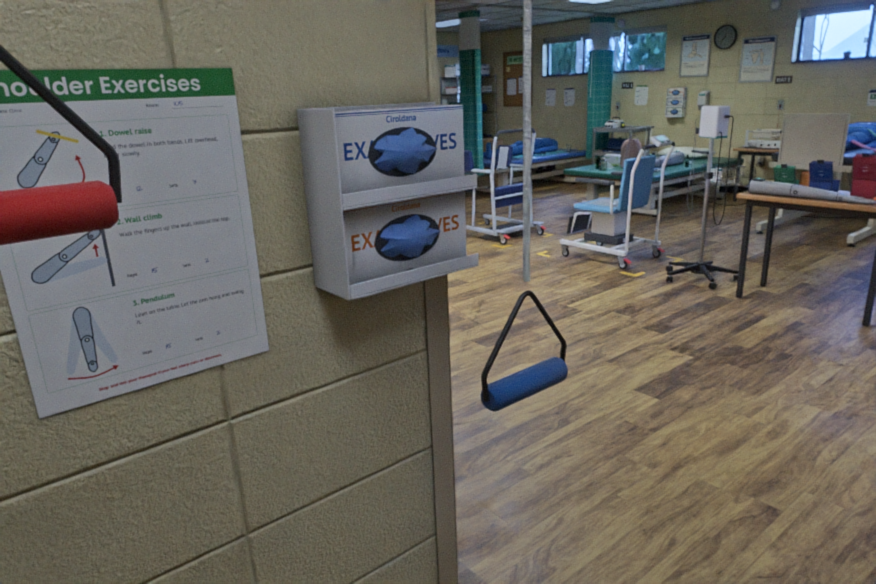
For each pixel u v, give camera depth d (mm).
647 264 5358
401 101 1003
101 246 768
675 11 8611
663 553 2070
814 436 2706
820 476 2434
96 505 832
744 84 8126
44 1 683
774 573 1968
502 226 6640
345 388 1053
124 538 866
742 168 8385
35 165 707
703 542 2112
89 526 832
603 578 1975
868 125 6185
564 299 4565
